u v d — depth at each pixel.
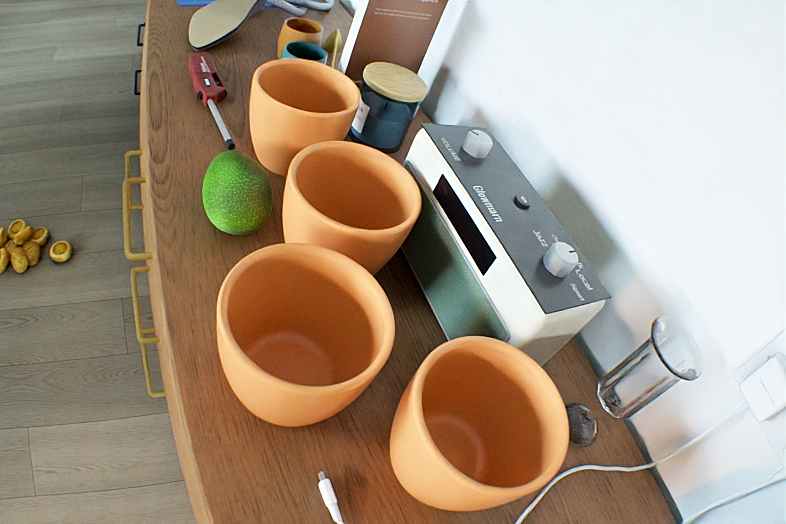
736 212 0.361
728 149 0.360
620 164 0.474
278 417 0.315
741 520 0.343
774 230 0.327
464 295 0.424
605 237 0.503
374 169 0.471
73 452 0.928
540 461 0.321
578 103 0.513
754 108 0.328
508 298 0.377
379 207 0.487
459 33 0.680
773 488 0.318
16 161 1.398
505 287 0.379
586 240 0.527
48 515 0.799
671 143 0.416
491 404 0.386
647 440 0.461
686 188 0.408
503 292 0.381
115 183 1.503
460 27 0.676
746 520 0.338
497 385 0.376
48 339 1.080
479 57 0.650
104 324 1.178
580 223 0.532
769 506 0.319
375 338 0.349
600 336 0.518
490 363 0.366
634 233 0.468
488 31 0.626
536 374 0.349
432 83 0.755
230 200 0.420
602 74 0.476
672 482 0.426
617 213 0.485
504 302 0.381
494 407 0.385
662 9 0.391
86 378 1.063
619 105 0.464
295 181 0.397
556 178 0.557
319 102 0.573
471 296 0.415
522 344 0.376
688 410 0.415
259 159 0.544
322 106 0.575
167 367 0.495
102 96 1.772
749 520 0.335
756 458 0.338
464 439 0.393
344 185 0.486
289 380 0.379
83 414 1.001
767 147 0.323
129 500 0.915
